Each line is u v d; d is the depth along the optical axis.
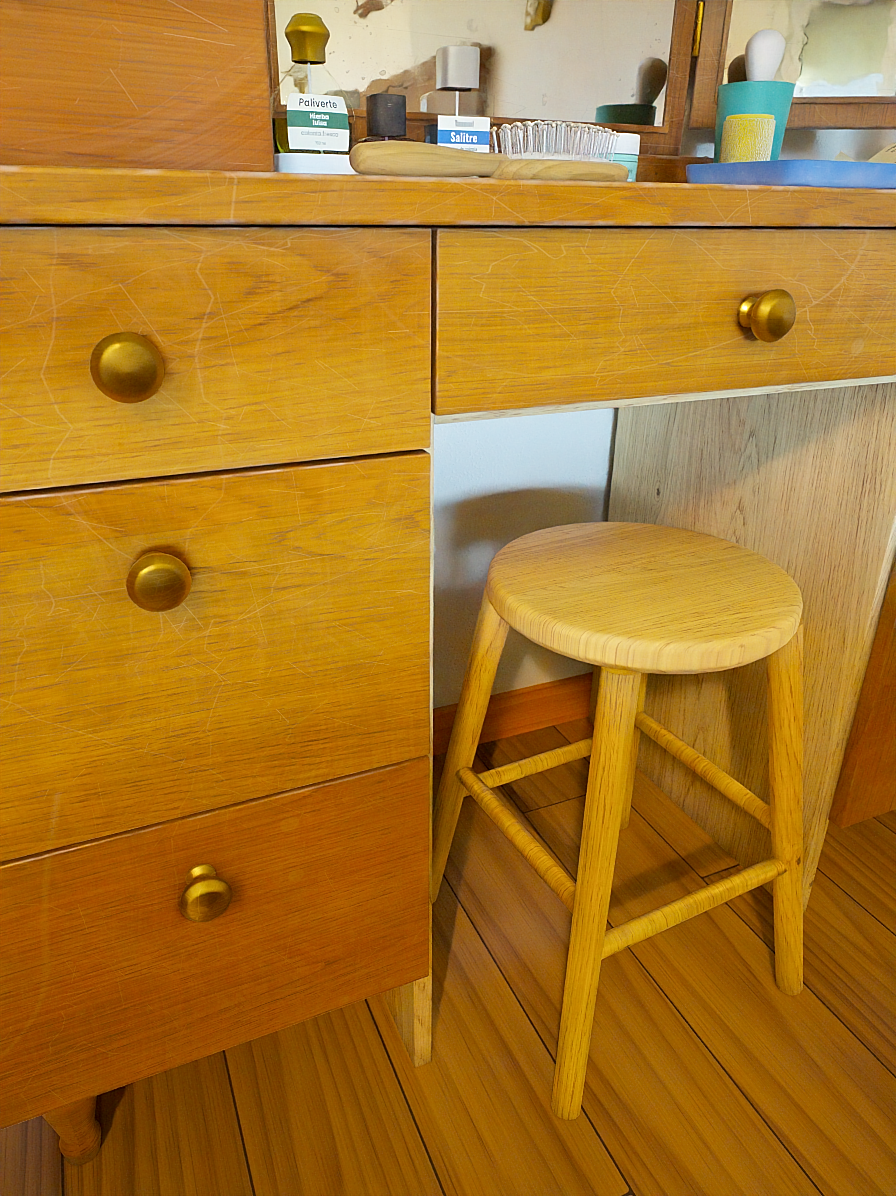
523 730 1.298
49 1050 0.584
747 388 0.607
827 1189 0.697
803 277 0.586
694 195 0.513
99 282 0.412
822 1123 0.748
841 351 0.627
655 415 1.052
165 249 0.418
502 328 0.508
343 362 0.477
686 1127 0.743
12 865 0.517
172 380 0.443
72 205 0.385
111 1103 0.757
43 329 0.410
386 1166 0.710
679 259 0.540
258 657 0.529
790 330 0.600
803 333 0.606
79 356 0.421
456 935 0.936
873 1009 0.856
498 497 1.126
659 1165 0.713
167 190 0.398
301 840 0.602
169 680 0.511
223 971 0.620
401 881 0.659
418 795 0.630
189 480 0.468
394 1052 0.806
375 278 0.466
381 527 0.528
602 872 0.679
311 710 0.561
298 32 0.622
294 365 0.466
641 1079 0.784
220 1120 0.744
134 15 0.414
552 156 0.543
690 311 0.559
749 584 0.723
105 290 0.414
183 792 0.546
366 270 0.462
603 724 0.650
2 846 0.509
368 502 0.518
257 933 0.619
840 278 0.600
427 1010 0.765
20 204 0.377
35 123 0.411
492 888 1.002
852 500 0.799
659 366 0.566
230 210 0.412
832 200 0.556
